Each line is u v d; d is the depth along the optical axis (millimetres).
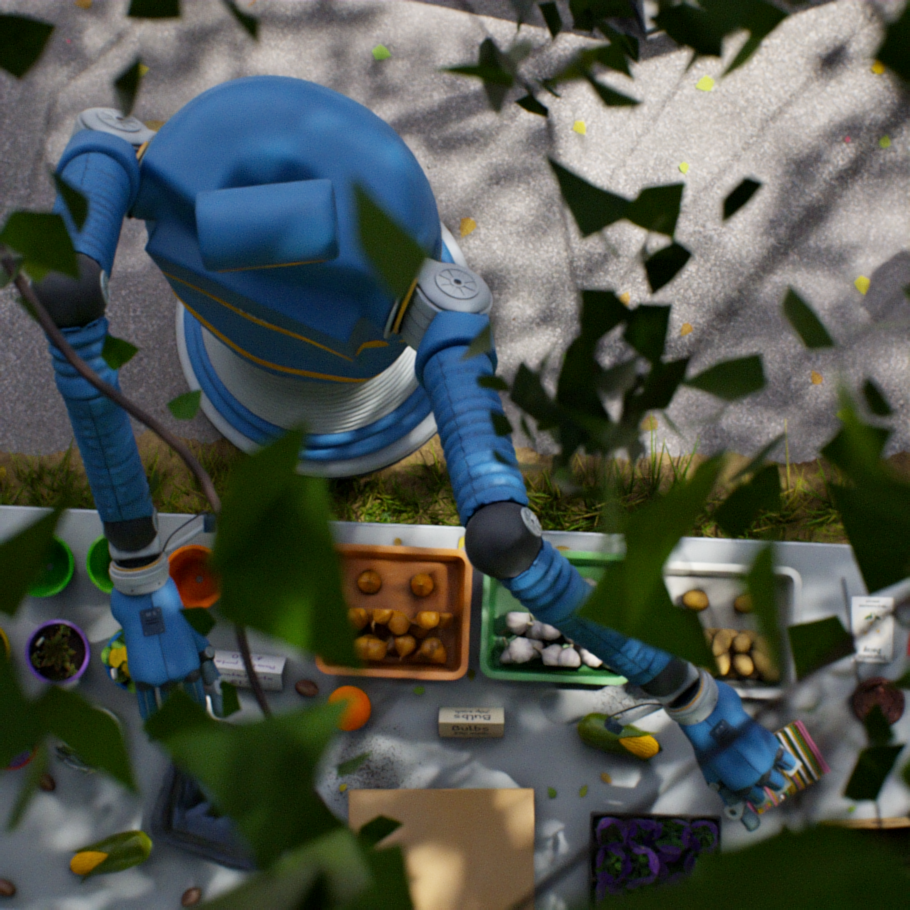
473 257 5136
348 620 791
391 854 1025
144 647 3827
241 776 736
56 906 4353
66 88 5177
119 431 3652
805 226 666
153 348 5132
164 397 5124
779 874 539
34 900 4354
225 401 4930
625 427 755
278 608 772
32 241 1299
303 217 3637
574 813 4351
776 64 5157
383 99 5165
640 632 1256
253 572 769
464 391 3729
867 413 5098
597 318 1341
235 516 754
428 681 4373
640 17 5111
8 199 5161
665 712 3932
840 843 610
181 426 5119
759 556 646
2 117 5175
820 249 5126
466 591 4328
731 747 3938
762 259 5126
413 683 4373
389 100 5164
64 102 5175
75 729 869
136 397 5125
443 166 5152
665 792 949
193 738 744
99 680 4382
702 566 4325
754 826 4013
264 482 762
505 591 4378
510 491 3619
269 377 4579
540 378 1474
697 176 5142
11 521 4407
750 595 647
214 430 5117
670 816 4292
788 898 582
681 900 535
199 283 4027
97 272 3529
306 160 3813
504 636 4372
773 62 5158
